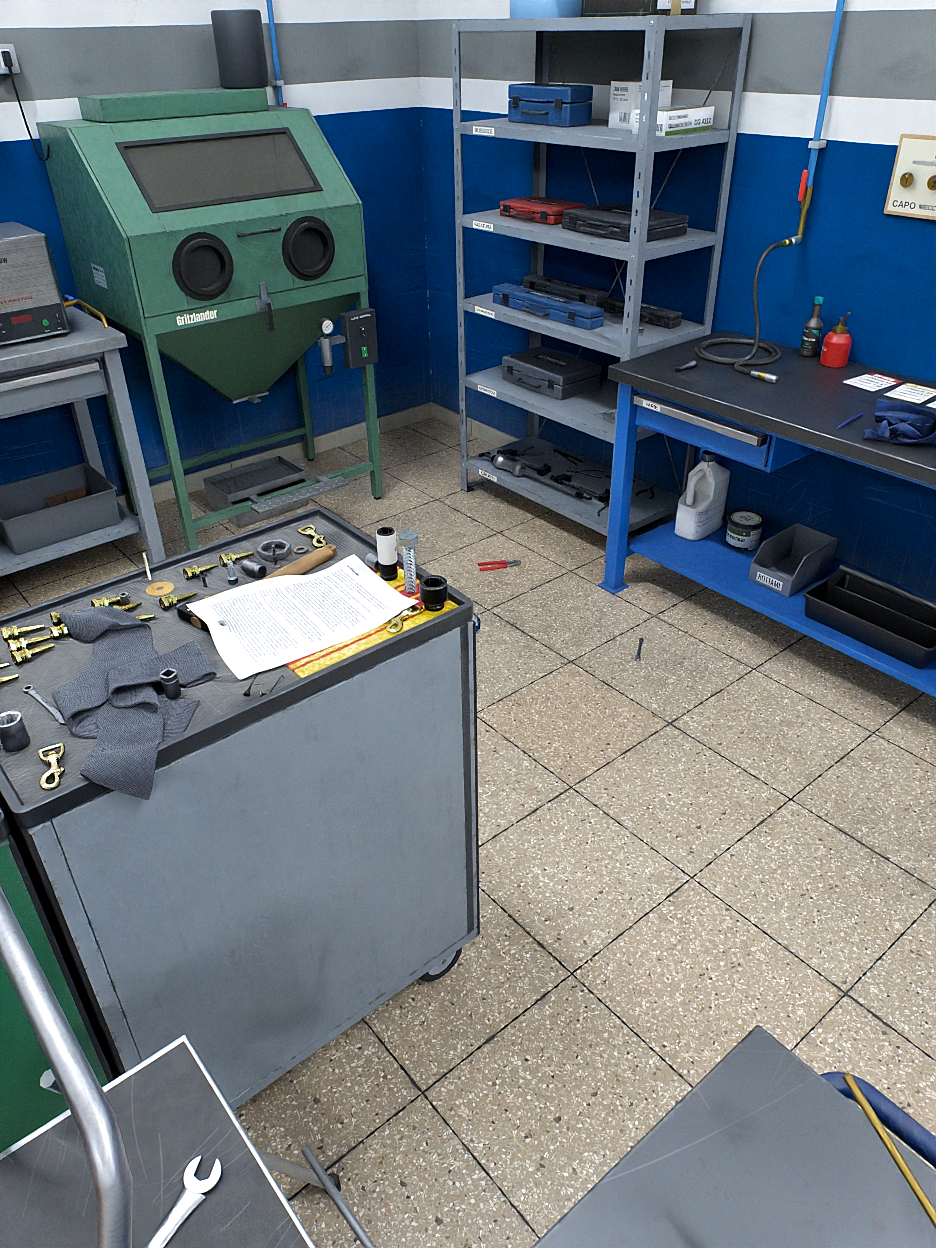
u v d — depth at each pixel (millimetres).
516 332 3954
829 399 2532
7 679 1267
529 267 3751
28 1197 970
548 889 2127
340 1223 1544
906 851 2205
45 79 3008
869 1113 596
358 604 1421
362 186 3893
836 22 2469
